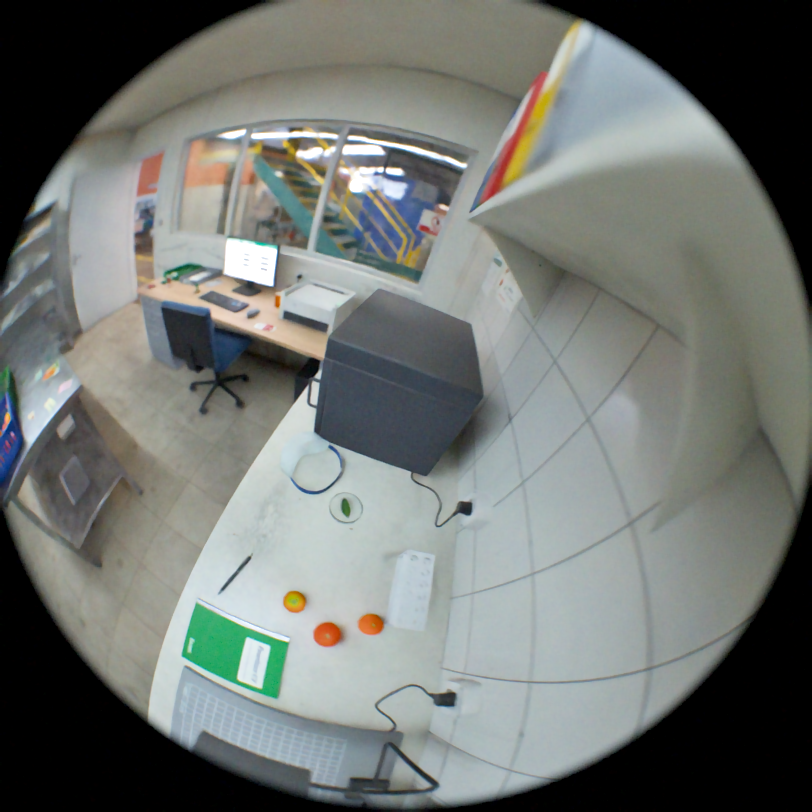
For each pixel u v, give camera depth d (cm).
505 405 70.1
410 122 97.3
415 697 27.9
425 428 65.9
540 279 60.6
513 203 16.7
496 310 107.1
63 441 54.2
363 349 55.1
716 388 6.5
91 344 133.8
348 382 61.1
